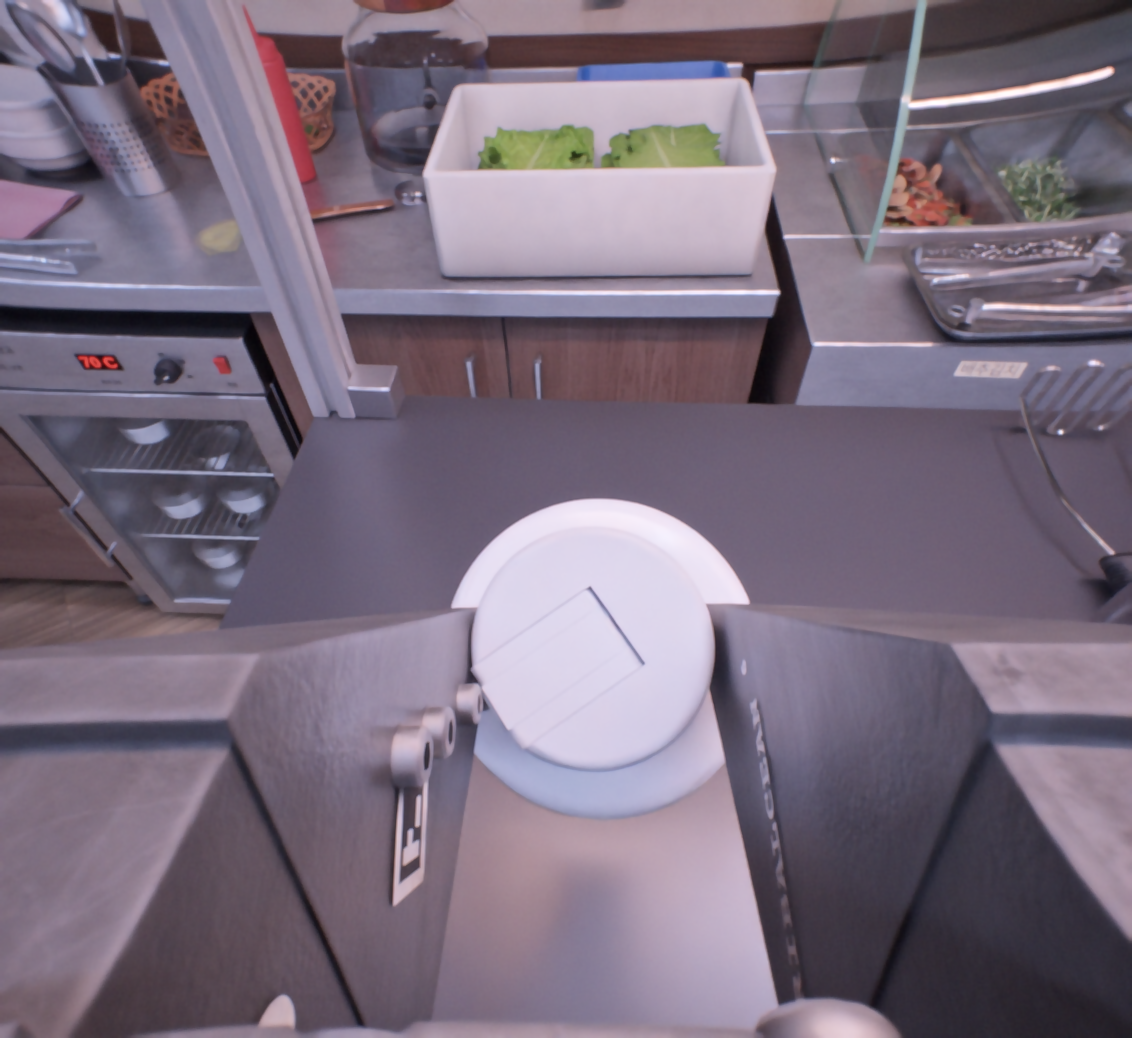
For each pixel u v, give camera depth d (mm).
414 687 79
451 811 98
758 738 88
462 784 107
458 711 103
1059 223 869
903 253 864
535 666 111
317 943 52
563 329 955
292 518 588
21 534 1412
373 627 69
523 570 115
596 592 113
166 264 957
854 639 56
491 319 951
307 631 66
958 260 858
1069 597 514
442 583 539
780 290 954
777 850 82
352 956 58
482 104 995
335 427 659
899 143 819
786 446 622
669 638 110
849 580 529
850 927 59
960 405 850
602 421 652
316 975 52
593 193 818
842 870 60
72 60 954
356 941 59
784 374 915
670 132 981
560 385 1028
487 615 114
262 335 999
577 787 137
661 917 391
